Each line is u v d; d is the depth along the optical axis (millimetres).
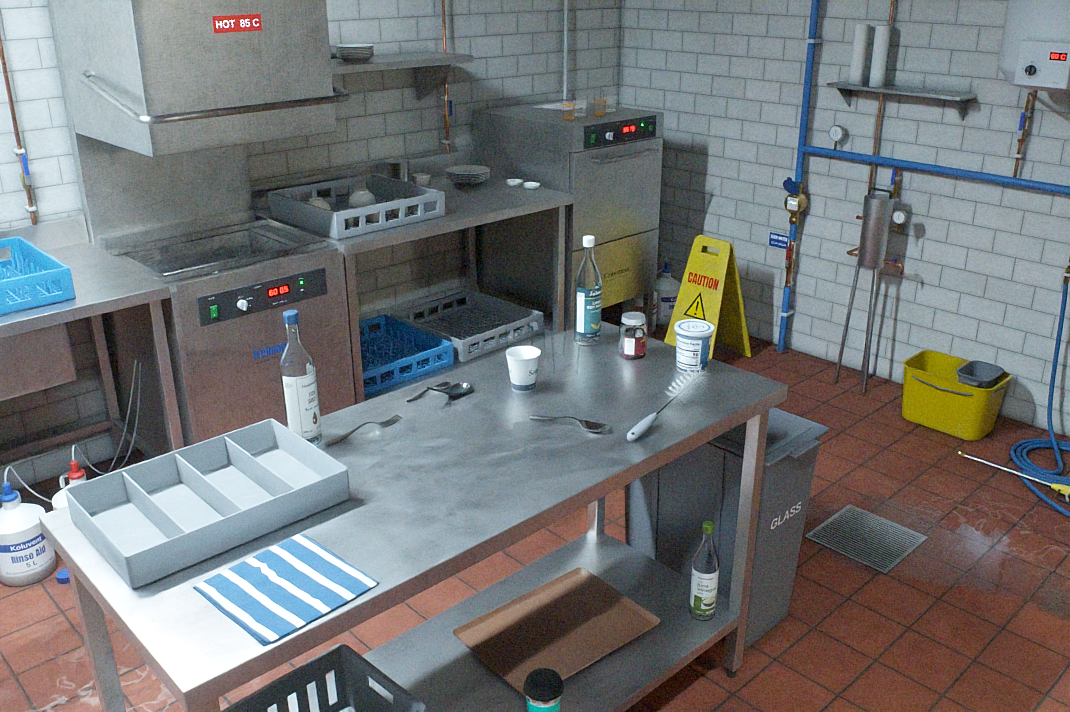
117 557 1511
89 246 3366
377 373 3763
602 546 2777
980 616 2804
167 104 2768
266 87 2969
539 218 4307
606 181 4231
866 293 4395
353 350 3552
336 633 1457
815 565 3056
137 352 3345
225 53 2846
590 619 2460
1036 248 3778
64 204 3338
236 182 3707
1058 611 2818
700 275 4477
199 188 3608
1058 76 3074
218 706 1376
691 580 2440
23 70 3123
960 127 3873
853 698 2493
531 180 4278
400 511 1724
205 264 3388
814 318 4639
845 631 2749
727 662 2556
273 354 3279
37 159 3233
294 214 3607
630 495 2827
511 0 4475
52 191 3297
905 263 4213
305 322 3334
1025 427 3962
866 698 2492
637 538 2861
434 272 4618
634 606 2502
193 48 2775
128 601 1474
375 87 4095
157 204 3512
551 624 2441
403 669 2289
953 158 3929
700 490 2605
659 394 2192
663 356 2404
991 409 3818
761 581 2602
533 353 2220
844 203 4355
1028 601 2867
